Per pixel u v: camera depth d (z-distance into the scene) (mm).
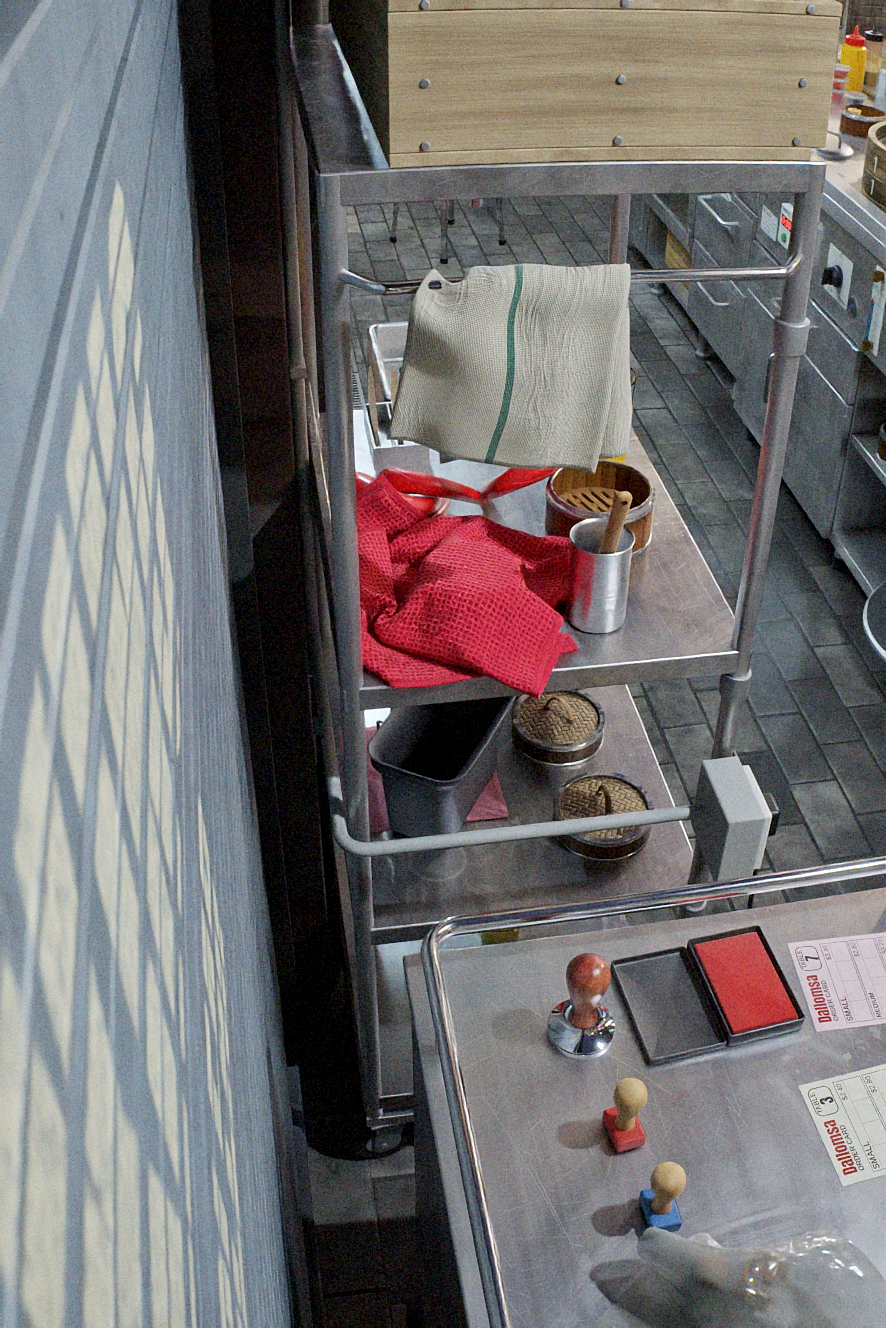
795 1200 968
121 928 324
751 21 1003
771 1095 1046
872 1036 1088
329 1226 1860
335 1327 1733
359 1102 2033
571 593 1423
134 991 334
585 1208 970
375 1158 1953
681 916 1674
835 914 1199
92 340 367
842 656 2907
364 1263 1812
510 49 995
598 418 1158
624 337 1142
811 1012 1111
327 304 1107
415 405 1129
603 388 1140
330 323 1116
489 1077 1068
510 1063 1078
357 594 1294
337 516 1235
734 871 1458
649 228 4318
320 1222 1865
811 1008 1114
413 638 1392
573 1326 893
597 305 1088
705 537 3286
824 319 2959
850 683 2833
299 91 1250
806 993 1127
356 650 1332
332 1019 2161
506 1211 970
